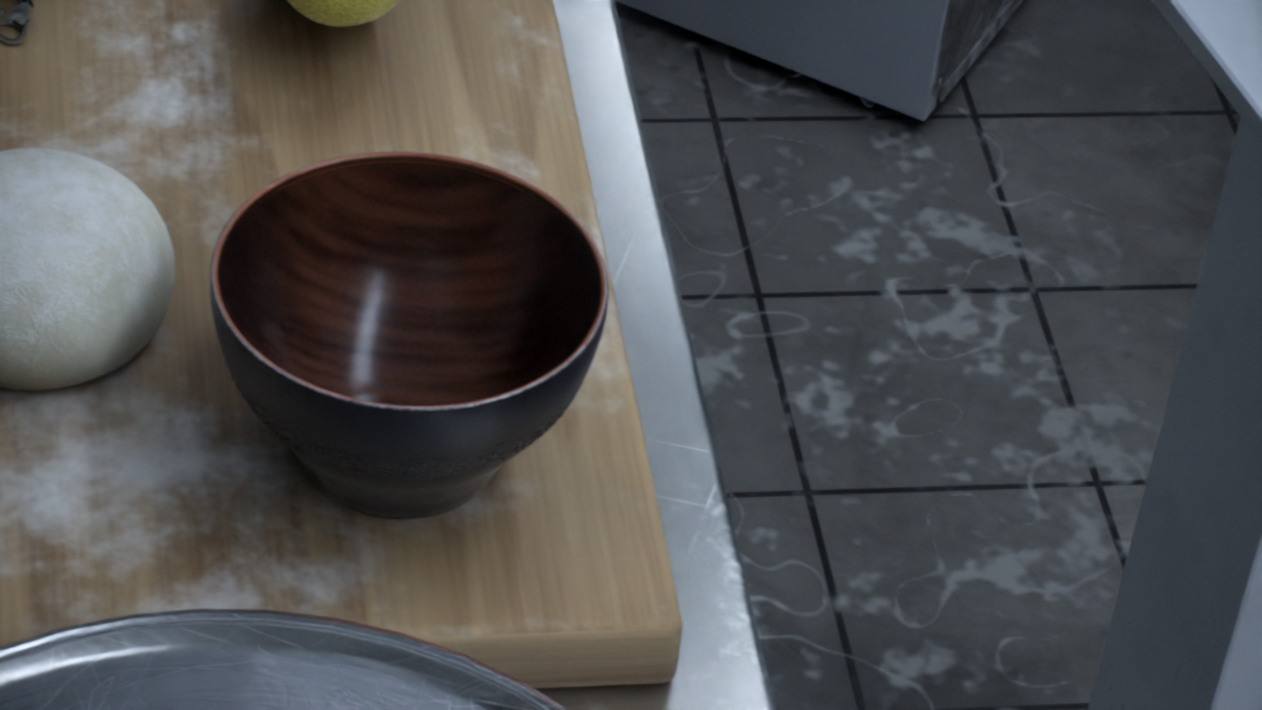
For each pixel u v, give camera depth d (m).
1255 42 1.427
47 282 1.127
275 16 1.309
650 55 2.773
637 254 1.272
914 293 2.592
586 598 1.105
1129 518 2.439
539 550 1.119
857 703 2.290
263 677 1.000
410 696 0.996
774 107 2.739
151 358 1.168
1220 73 1.417
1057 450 2.483
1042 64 2.810
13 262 1.127
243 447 1.141
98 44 1.287
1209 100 2.795
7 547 1.099
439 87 1.286
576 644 1.099
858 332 2.555
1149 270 2.636
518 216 1.140
